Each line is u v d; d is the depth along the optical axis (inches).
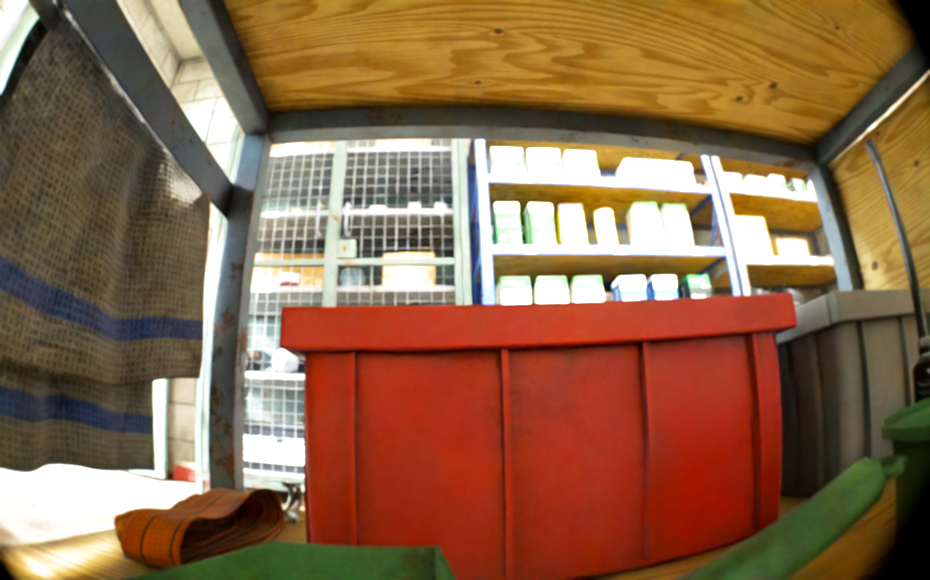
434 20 21.50
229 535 13.77
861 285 25.98
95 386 15.76
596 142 29.48
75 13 9.86
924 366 7.73
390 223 85.08
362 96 27.23
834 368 12.69
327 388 12.16
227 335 23.42
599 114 28.83
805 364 14.39
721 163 103.84
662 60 23.40
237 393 22.87
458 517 11.16
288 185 95.80
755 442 11.48
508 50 23.66
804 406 14.16
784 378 15.64
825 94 23.22
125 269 17.30
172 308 19.30
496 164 85.45
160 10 94.46
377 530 11.03
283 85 25.57
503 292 77.90
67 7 9.42
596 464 11.54
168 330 18.93
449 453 11.68
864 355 12.17
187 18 17.54
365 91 26.79
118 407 17.76
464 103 28.25
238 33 20.95
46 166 11.24
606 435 11.77
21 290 10.27
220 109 108.97
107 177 15.24
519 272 89.55
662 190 85.43
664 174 86.83
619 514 11.09
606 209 83.52
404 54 23.89
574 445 11.71
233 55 20.91
